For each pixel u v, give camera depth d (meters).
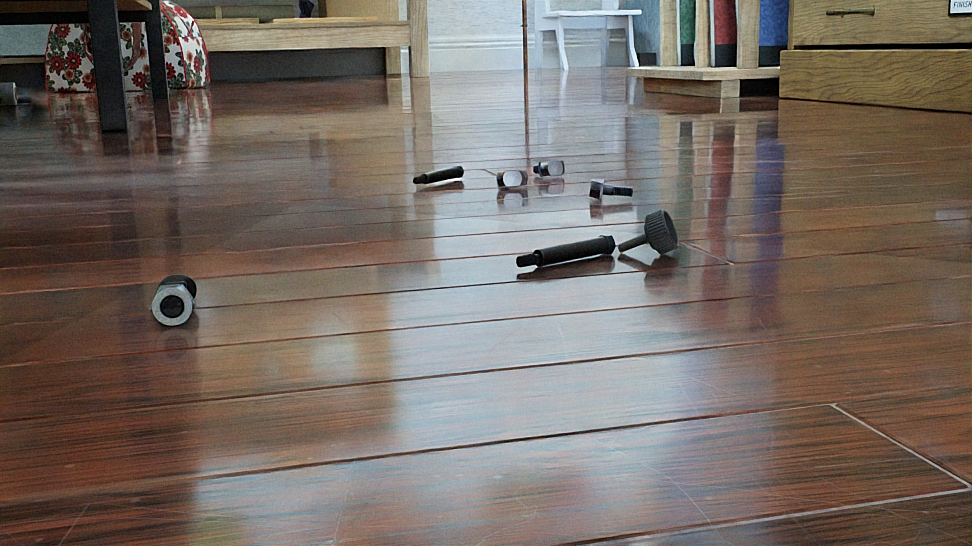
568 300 0.471
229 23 3.898
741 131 1.294
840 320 0.425
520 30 4.880
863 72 1.710
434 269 0.545
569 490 0.271
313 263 0.568
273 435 0.316
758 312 0.441
